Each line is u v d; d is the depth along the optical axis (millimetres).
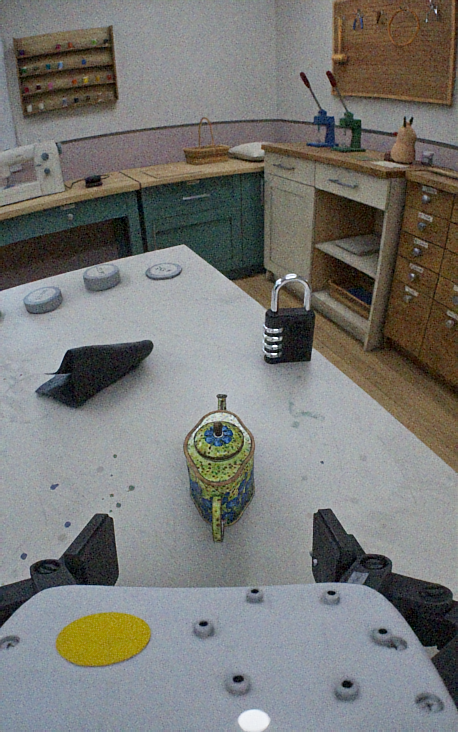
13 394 407
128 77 2152
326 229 2086
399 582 109
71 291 610
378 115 1918
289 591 93
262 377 418
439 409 1620
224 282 607
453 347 1555
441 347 1616
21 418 376
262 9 2221
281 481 310
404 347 1829
